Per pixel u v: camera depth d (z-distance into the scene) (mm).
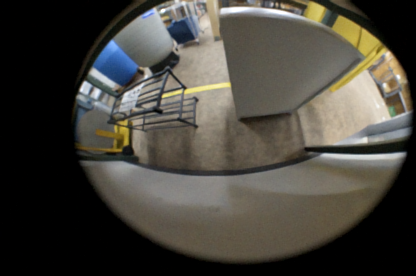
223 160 578
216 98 718
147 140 601
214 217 119
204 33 1183
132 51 341
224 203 190
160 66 737
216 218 116
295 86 304
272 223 87
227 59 155
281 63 190
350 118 663
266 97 380
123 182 134
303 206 116
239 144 613
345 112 685
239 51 150
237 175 456
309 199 135
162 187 235
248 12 87
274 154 589
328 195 115
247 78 244
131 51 334
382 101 808
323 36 85
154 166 522
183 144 606
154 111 264
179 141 612
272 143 613
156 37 410
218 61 859
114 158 270
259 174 432
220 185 330
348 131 619
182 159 570
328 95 743
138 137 604
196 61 875
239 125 653
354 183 94
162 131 632
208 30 1238
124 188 102
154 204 109
